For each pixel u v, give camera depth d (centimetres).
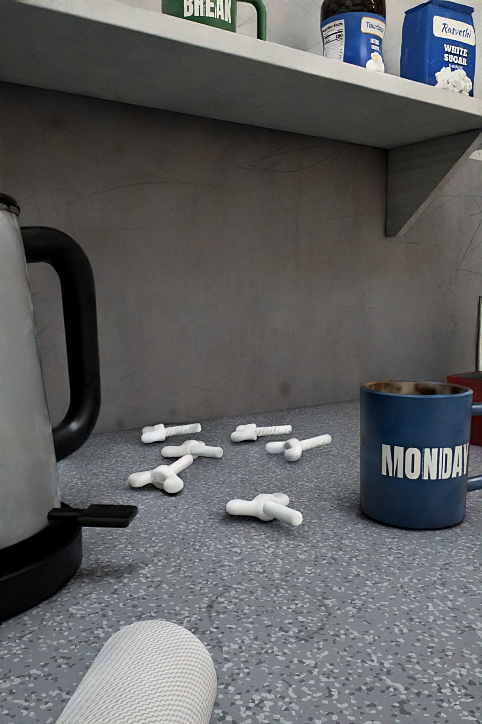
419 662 29.4
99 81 67.3
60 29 53.9
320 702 26.5
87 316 46.3
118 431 77.7
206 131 81.8
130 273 77.7
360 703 26.5
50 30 54.1
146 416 80.7
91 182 74.0
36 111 69.9
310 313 94.2
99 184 74.6
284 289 91.1
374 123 84.1
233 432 71.3
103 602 35.1
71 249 44.7
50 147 71.1
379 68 78.5
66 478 58.2
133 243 77.6
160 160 78.6
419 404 44.3
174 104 75.6
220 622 33.0
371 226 99.5
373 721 25.4
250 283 87.7
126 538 44.1
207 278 83.8
